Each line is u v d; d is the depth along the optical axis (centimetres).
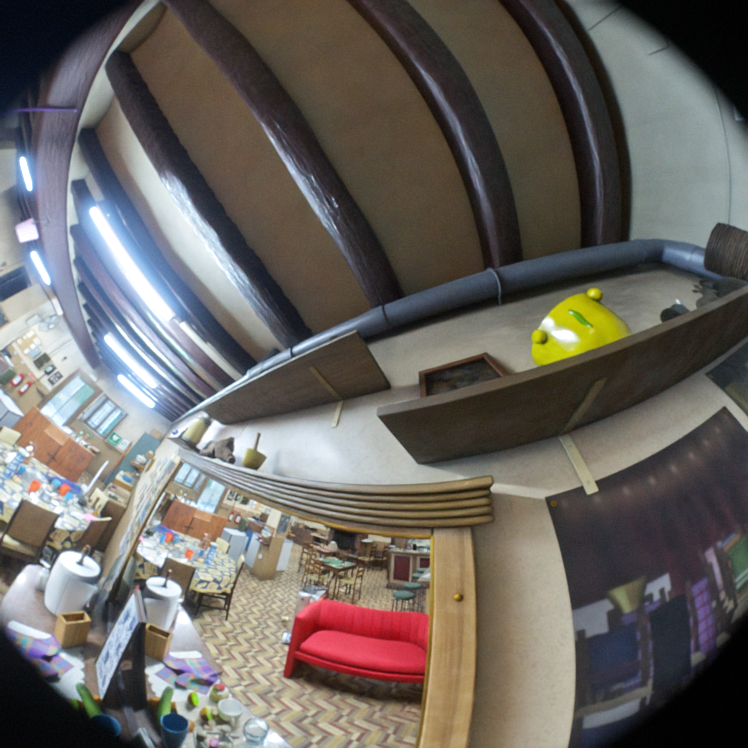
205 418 83.4
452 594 8.6
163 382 183.8
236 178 47.4
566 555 7.8
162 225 55.4
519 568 9.8
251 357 130.8
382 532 16.8
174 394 197.8
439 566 11.4
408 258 75.6
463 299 53.0
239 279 72.4
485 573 11.2
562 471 14.8
